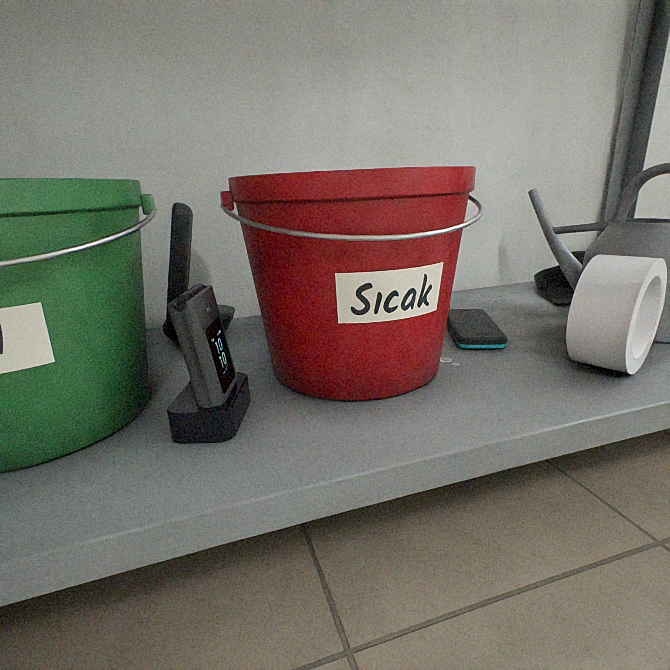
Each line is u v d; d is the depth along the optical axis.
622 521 0.436
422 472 0.310
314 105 0.628
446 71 0.672
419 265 0.349
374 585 0.377
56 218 0.277
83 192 0.286
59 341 0.299
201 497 0.278
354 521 0.448
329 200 0.314
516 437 0.329
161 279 0.633
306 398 0.401
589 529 0.427
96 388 0.330
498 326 0.574
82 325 0.308
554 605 0.354
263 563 0.403
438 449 0.316
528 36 0.696
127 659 0.328
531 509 0.455
